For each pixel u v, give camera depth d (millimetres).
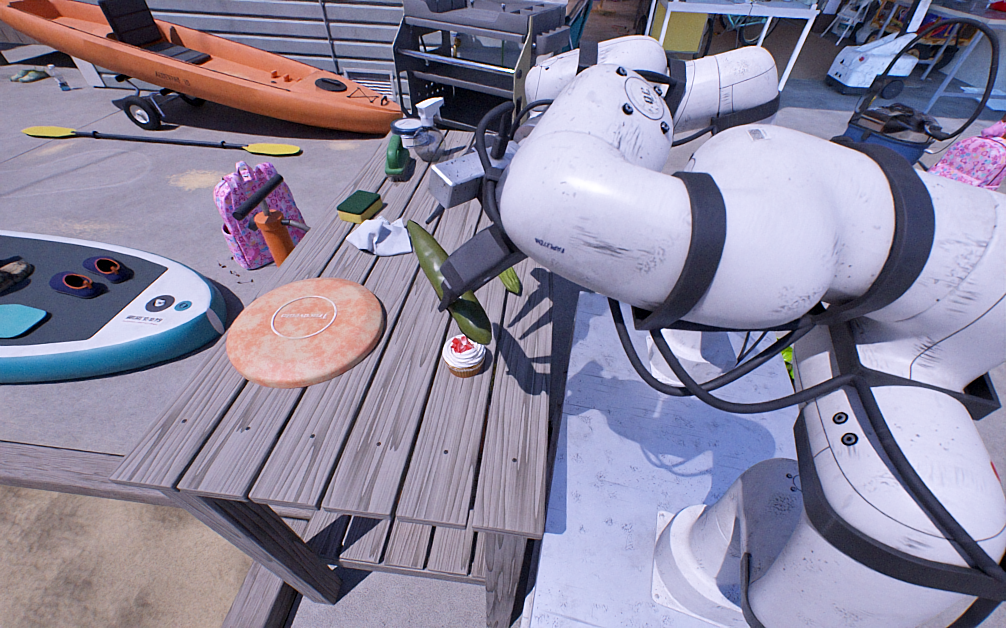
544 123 222
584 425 752
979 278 195
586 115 209
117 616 1070
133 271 1808
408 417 597
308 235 914
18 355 1475
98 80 3878
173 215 2415
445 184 303
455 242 913
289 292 733
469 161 319
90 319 1597
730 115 494
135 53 2822
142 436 564
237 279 2028
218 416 590
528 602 944
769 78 473
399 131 1223
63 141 3081
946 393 228
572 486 672
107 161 2873
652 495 665
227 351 652
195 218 2399
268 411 597
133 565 1153
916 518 196
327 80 3137
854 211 198
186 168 2835
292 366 621
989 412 229
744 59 471
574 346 888
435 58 1835
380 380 642
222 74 2893
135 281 1762
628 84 216
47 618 1063
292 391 623
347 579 1144
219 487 519
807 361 286
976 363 228
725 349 794
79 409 1493
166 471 531
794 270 183
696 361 771
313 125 3228
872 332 256
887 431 208
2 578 1122
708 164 222
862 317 267
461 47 3390
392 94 3722
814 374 273
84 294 1659
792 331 248
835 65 4586
